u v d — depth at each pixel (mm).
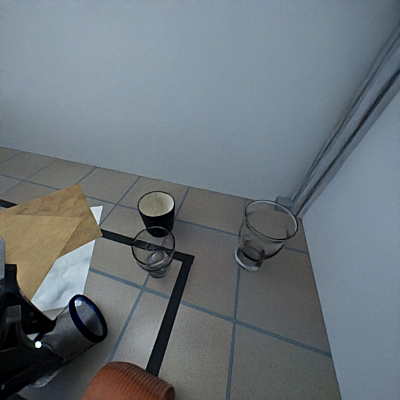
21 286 341
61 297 329
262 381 254
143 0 303
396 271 208
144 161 557
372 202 263
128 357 271
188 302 327
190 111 407
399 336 191
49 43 399
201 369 263
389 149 254
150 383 201
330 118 337
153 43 340
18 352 180
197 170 518
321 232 373
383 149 264
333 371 263
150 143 503
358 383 224
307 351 279
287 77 315
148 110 437
